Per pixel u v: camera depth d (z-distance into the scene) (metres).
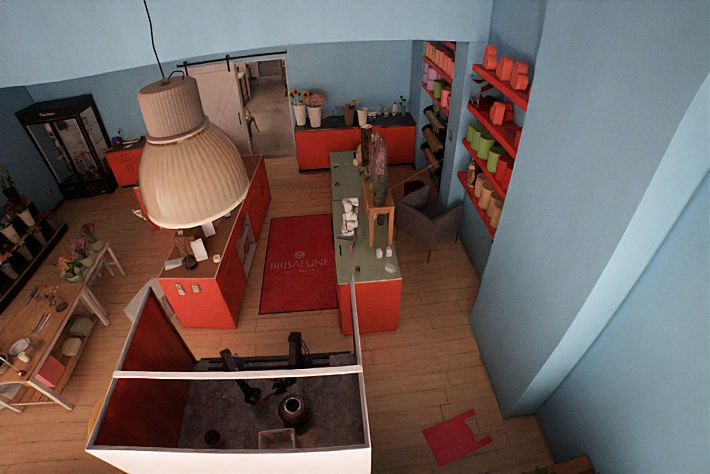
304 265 5.004
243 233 4.873
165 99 1.271
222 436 2.416
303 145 6.557
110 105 6.006
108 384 3.494
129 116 6.226
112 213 6.077
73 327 3.692
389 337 4.100
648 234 1.688
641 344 1.930
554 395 2.958
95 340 3.937
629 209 1.603
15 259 4.680
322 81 6.402
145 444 1.920
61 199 6.403
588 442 2.424
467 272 4.869
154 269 4.943
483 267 4.605
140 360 2.044
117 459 1.521
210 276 3.621
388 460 3.027
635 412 1.958
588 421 2.441
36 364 2.832
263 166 5.708
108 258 5.121
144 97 1.251
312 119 6.323
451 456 3.026
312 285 4.720
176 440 2.324
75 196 6.440
